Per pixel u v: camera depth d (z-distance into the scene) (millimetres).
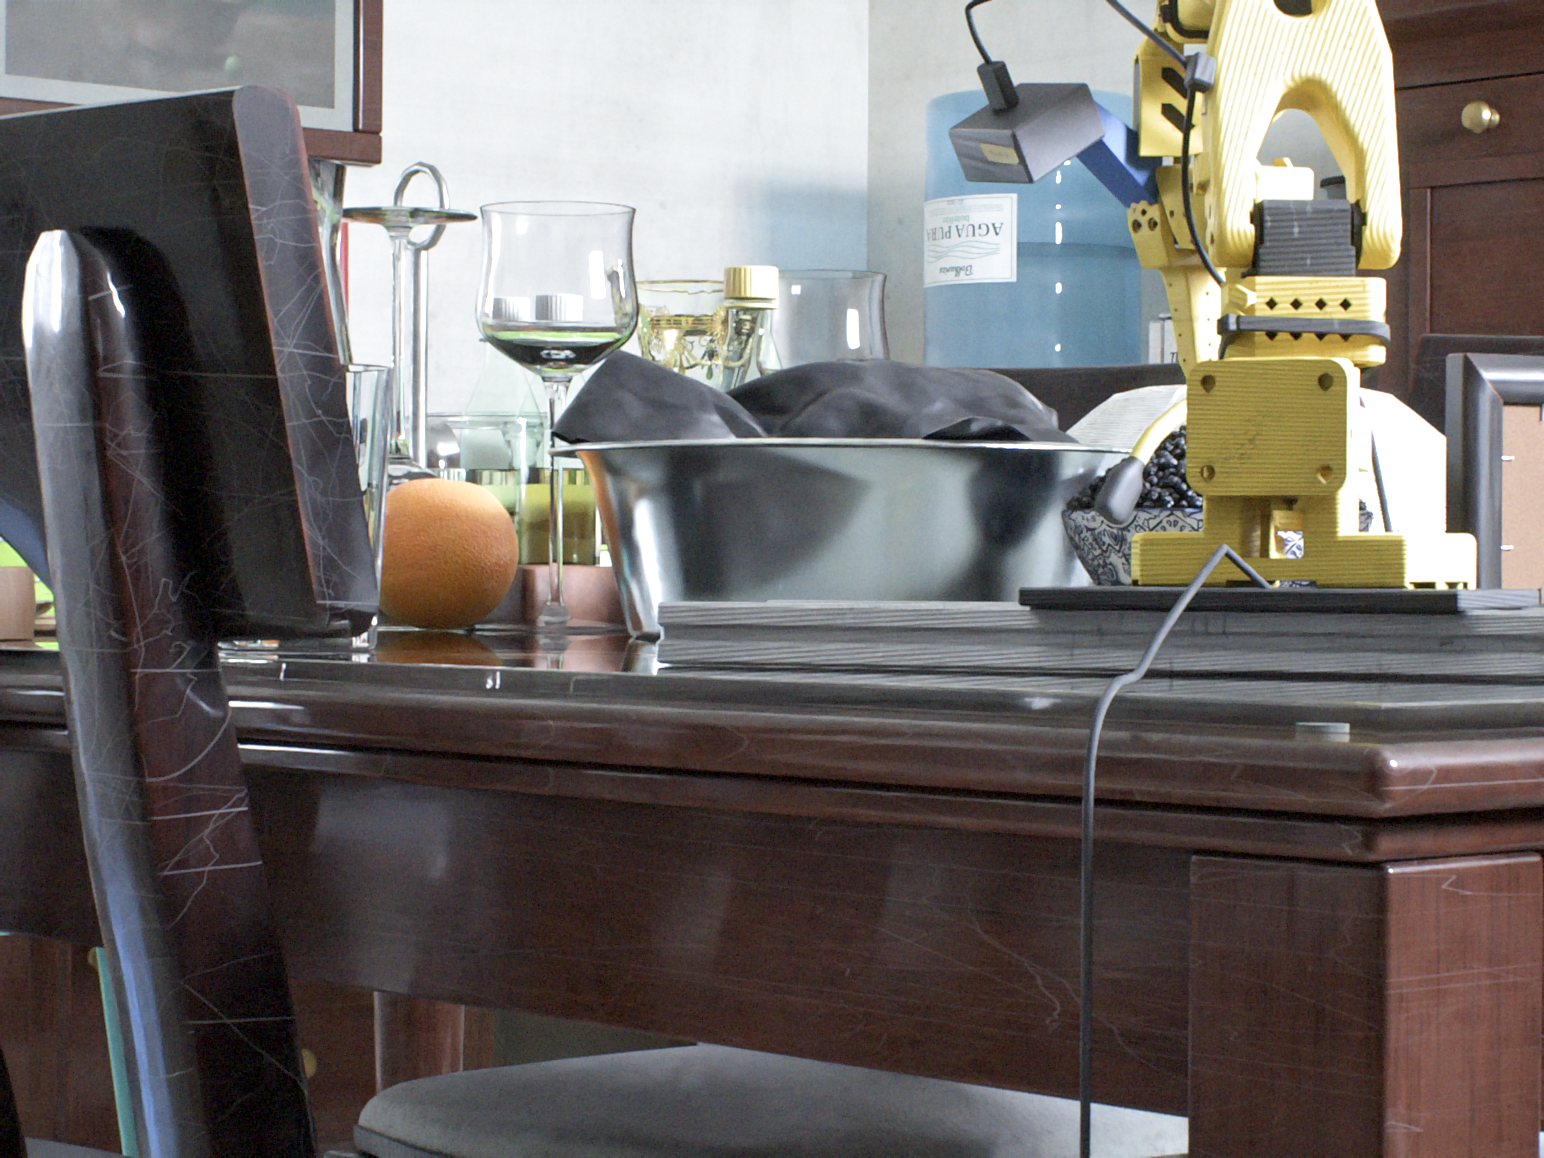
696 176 4838
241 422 1072
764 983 1105
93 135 1077
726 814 1118
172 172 1066
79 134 1079
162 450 1076
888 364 1672
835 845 1081
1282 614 1104
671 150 4809
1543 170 3635
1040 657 1131
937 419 1616
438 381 4560
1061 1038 1012
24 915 1431
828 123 4995
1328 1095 913
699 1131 1987
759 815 1107
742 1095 2049
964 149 1407
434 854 1230
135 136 1069
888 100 5013
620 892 1156
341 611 1079
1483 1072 926
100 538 1071
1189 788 926
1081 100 1394
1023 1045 1023
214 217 1063
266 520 1075
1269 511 1178
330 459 1076
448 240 4569
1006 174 1395
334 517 1077
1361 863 907
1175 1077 981
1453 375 1465
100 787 1092
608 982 1161
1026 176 1385
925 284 4496
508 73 4630
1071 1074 1009
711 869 1123
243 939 1098
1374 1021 902
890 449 1539
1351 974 908
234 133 1054
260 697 1240
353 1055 3933
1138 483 1412
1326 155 4435
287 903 1295
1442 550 1147
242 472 1075
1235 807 922
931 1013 1051
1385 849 900
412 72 4530
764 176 4918
